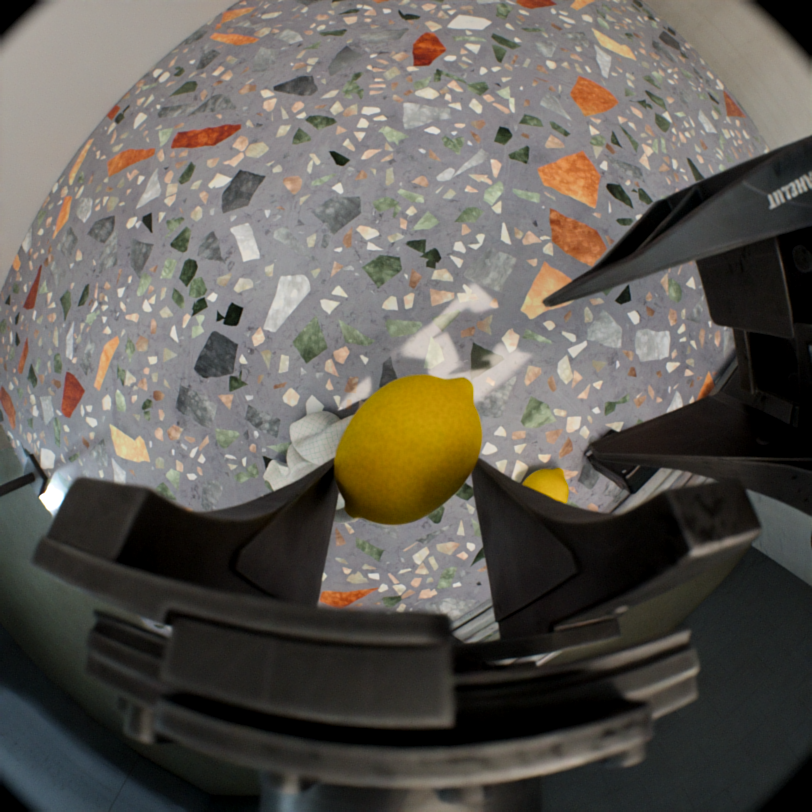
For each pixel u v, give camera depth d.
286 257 0.318
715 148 0.264
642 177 0.288
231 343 0.335
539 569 0.073
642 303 0.320
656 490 0.332
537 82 0.268
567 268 0.316
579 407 0.344
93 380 0.343
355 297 0.326
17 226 0.268
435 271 0.320
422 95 0.279
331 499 0.134
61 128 0.215
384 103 0.282
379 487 0.115
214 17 0.234
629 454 0.111
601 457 0.122
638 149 0.280
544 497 0.090
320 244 0.315
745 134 0.247
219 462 0.360
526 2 0.230
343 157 0.296
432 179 0.301
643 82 0.252
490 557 0.117
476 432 0.124
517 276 0.319
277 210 0.308
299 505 0.096
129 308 0.326
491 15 0.242
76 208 0.295
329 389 0.343
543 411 0.345
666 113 0.261
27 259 0.305
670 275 0.311
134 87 0.257
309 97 0.279
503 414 0.346
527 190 0.300
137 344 0.334
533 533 0.078
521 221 0.308
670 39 0.216
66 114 0.203
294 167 0.298
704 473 0.087
